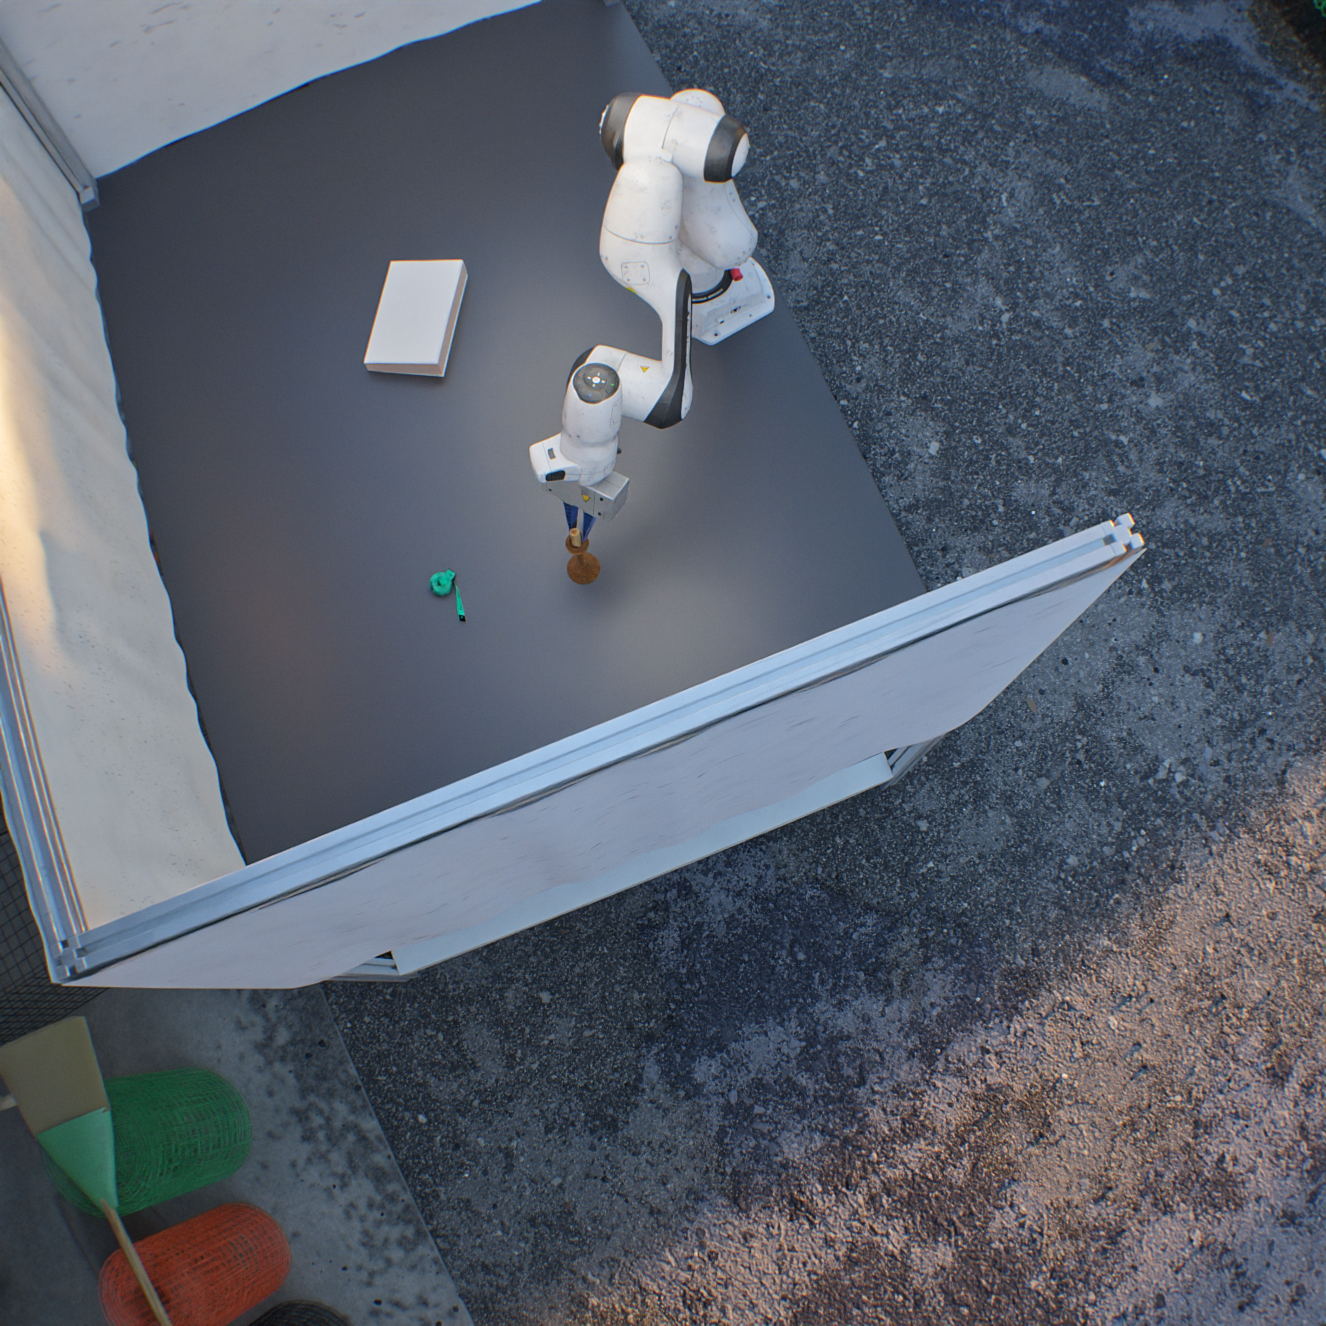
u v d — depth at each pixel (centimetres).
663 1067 298.1
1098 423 333.0
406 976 288.3
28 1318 281.2
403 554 229.2
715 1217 290.1
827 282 342.2
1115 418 333.4
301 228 244.9
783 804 288.2
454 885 166.1
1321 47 367.0
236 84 243.1
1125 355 337.7
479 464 232.8
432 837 132.6
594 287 240.7
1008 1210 289.4
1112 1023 299.1
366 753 221.4
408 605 227.1
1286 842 308.1
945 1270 286.4
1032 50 362.3
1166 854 307.9
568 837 161.3
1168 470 330.1
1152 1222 287.7
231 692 223.9
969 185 349.1
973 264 343.7
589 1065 298.3
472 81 252.8
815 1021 300.3
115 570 201.7
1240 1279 283.3
